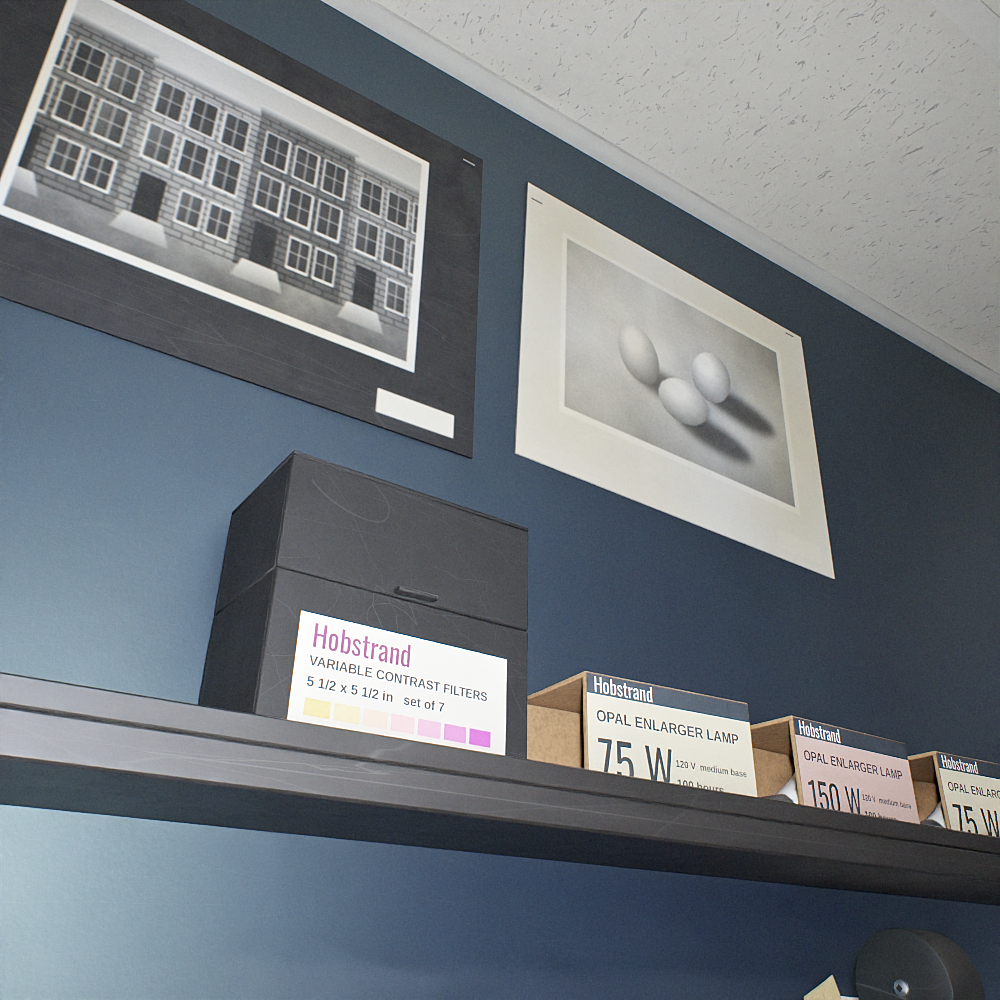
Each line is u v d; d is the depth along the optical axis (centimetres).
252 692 41.3
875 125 87.9
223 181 63.7
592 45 81.0
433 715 45.5
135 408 53.8
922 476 104.6
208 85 66.3
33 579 47.0
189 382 56.4
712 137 89.6
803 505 88.5
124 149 60.1
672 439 80.9
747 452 86.6
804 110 86.6
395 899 51.2
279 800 39.5
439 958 51.4
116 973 42.5
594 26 79.4
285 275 63.6
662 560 74.4
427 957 51.0
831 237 101.2
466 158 79.8
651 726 54.2
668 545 75.5
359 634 44.7
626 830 47.1
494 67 83.2
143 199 59.4
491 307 74.5
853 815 57.4
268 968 46.2
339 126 72.4
